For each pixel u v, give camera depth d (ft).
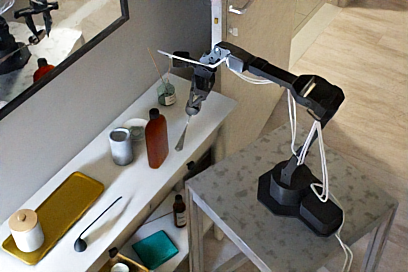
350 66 11.709
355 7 13.135
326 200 5.429
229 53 5.438
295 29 12.606
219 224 6.192
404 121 10.605
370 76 11.486
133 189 6.216
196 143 6.661
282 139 6.857
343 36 12.400
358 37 12.365
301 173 6.136
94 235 5.820
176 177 6.751
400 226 9.026
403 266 8.540
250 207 6.182
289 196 6.052
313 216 5.881
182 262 8.661
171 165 6.439
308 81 5.290
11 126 5.585
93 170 6.412
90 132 6.716
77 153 6.659
